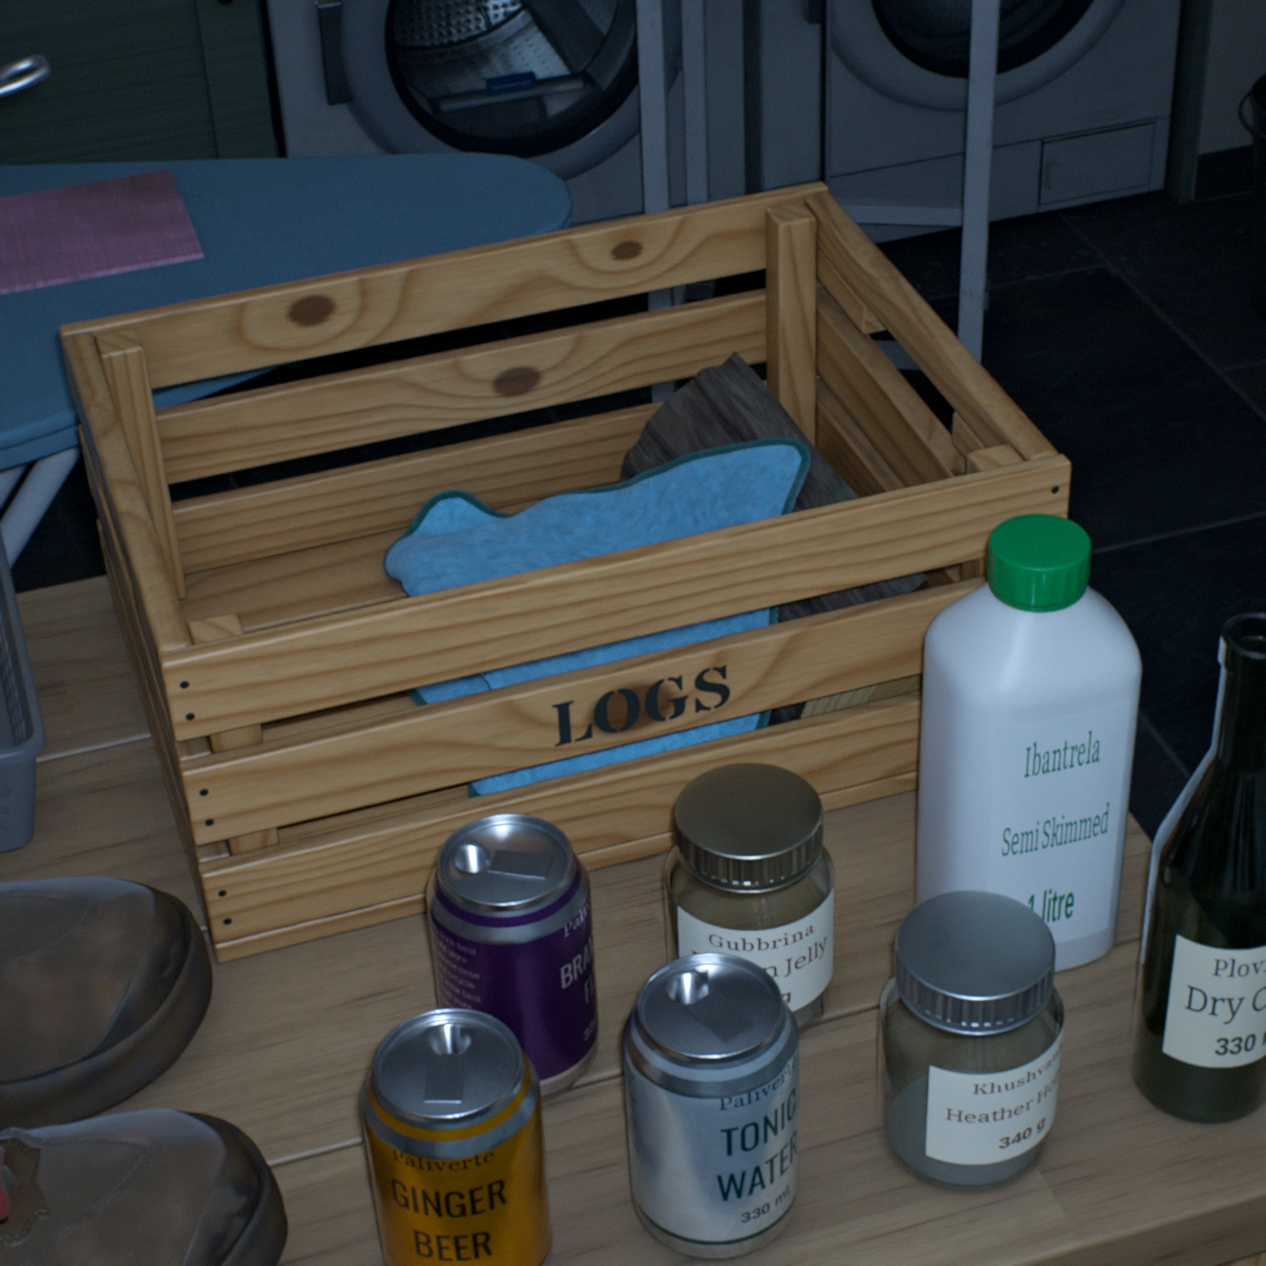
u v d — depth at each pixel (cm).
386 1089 92.5
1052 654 101.8
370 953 114.5
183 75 300.7
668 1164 96.0
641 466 135.8
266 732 125.6
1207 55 344.2
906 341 125.6
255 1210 97.0
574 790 115.1
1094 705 102.9
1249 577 284.5
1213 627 277.4
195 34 298.3
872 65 326.2
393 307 131.5
